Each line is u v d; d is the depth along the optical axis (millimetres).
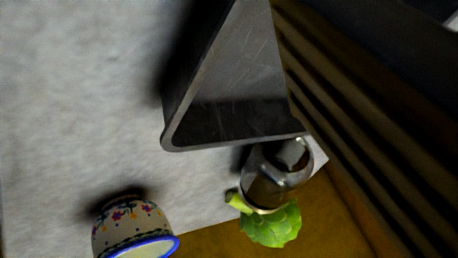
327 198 1886
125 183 499
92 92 341
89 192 482
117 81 342
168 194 579
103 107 362
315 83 55
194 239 1541
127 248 462
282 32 63
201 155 518
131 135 417
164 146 358
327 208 1851
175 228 713
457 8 363
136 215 488
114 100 360
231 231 1614
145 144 442
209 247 1542
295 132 448
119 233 474
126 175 483
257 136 419
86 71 318
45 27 270
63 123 359
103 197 507
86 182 460
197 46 305
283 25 59
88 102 349
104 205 522
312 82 56
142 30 306
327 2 51
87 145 401
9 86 300
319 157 705
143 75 348
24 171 395
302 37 53
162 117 412
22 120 335
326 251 1713
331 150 60
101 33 293
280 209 652
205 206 681
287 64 67
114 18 287
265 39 367
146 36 313
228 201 654
